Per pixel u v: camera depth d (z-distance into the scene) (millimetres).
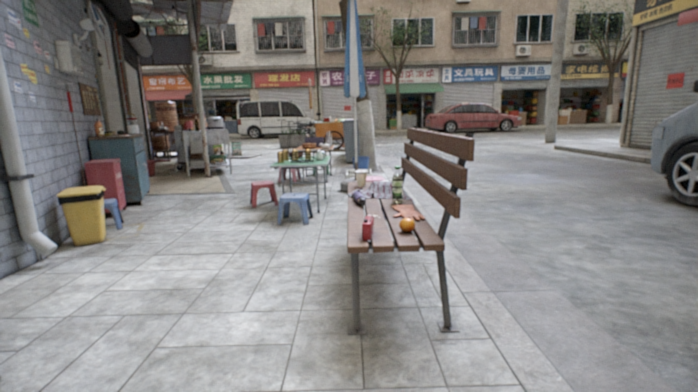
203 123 6203
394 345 1564
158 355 1543
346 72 4568
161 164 8580
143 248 2865
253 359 1499
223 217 3716
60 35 3597
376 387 1325
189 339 1650
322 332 1674
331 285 2140
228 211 3956
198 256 2661
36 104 2862
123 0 5355
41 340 1674
